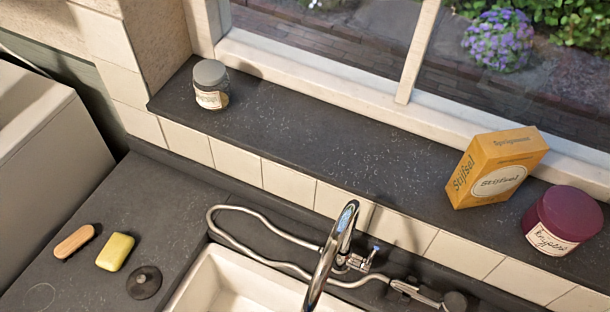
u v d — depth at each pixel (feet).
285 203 3.397
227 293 4.058
